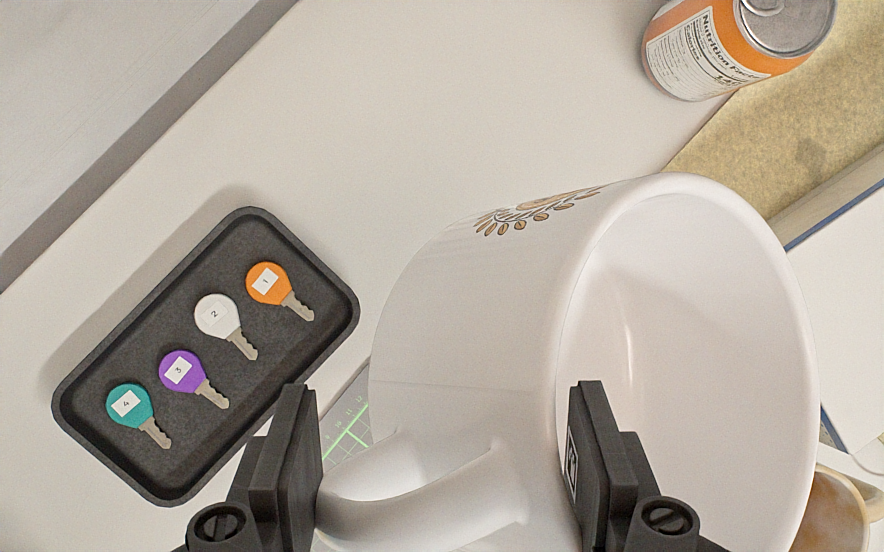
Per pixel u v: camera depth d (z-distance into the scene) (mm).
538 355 167
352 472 195
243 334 453
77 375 427
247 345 450
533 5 472
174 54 419
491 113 472
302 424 165
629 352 283
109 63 357
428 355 200
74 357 441
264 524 147
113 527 450
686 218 228
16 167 365
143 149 518
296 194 455
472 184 472
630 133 487
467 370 186
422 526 161
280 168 453
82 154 426
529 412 167
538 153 478
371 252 465
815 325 434
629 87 485
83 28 308
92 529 448
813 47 380
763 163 499
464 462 187
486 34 468
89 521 447
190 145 444
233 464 459
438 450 195
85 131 402
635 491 146
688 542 135
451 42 465
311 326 459
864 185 455
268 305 454
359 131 459
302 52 451
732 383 254
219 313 444
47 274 436
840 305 436
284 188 454
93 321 441
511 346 175
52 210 463
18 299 434
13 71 290
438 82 465
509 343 176
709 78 422
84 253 438
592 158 484
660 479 261
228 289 450
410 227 468
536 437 165
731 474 243
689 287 256
